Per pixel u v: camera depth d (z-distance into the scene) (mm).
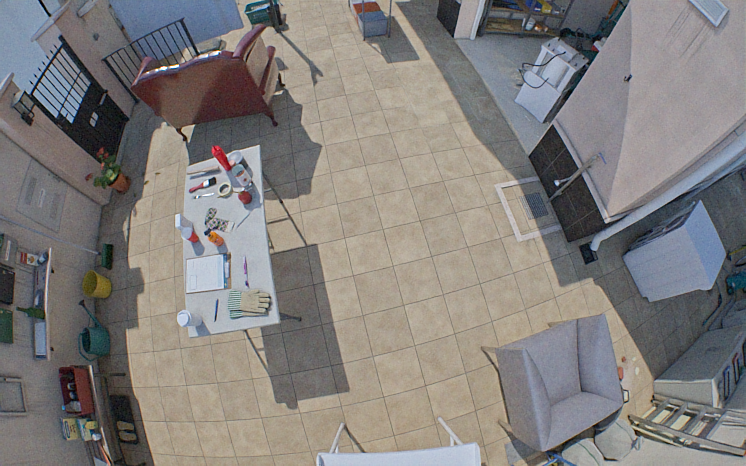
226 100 2364
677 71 937
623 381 1944
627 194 1639
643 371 1957
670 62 959
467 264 2370
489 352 2111
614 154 1675
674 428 1314
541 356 1643
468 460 1210
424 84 3112
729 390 1061
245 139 2819
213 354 2067
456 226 2490
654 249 1956
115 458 1541
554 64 2355
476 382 2028
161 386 1925
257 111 2632
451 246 2425
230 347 2096
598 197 1923
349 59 3272
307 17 3698
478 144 2811
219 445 1784
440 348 2129
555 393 1544
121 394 1844
